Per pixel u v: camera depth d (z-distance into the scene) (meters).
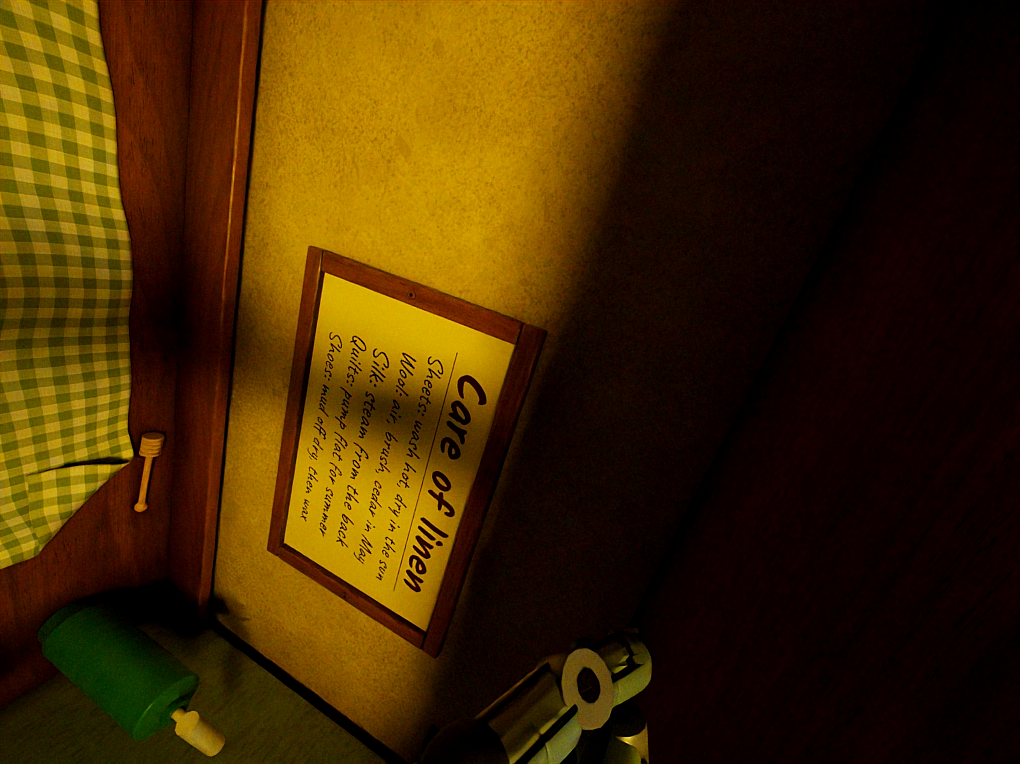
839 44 0.241
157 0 0.337
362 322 0.389
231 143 0.374
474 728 0.083
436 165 0.343
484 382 0.356
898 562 0.110
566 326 0.331
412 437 0.395
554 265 0.325
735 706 0.156
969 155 0.149
